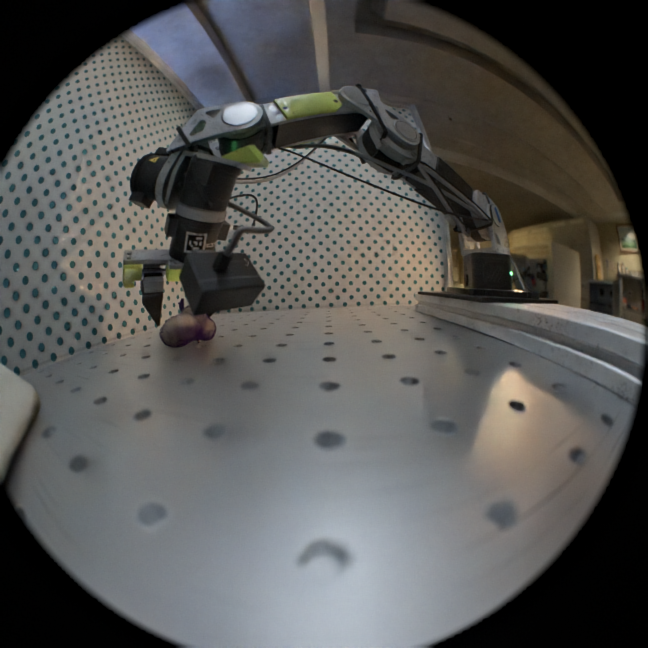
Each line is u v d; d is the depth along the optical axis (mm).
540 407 58
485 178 1325
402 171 209
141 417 95
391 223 544
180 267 199
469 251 280
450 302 292
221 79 523
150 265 203
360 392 118
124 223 297
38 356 127
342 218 557
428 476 51
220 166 153
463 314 264
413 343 205
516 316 146
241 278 183
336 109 160
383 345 208
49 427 50
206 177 148
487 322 200
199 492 50
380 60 453
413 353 175
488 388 94
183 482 53
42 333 138
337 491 53
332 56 475
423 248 545
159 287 201
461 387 103
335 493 52
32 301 117
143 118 233
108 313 281
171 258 196
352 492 52
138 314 363
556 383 68
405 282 570
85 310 227
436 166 197
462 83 404
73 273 195
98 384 121
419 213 527
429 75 460
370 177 524
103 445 59
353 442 77
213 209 182
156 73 169
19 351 91
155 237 400
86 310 230
